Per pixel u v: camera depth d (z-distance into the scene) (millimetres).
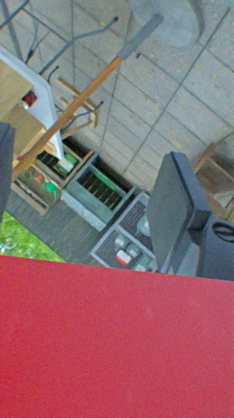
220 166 3050
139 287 67
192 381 50
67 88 3962
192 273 108
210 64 1997
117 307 61
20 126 2809
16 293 59
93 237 6316
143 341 55
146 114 3224
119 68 2831
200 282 73
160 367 51
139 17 1956
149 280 70
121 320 58
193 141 3018
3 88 2037
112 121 4018
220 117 2412
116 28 2342
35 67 4245
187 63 2144
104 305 61
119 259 5517
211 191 3285
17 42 3909
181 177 121
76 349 51
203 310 65
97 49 2790
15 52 4275
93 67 3135
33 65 4231
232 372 53
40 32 3243
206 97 2319
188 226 108
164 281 71
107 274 69
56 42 3201
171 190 123
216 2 1563
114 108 3639
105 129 4464
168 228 120
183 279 73
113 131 4296
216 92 2191
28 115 2824
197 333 59
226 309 67
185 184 116
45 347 50
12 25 3559
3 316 54
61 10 2619
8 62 2009
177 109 2741
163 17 1805
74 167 6410
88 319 57
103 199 6399
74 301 60
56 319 55
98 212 5695
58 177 5787
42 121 2769
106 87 3322
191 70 2178
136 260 6342
